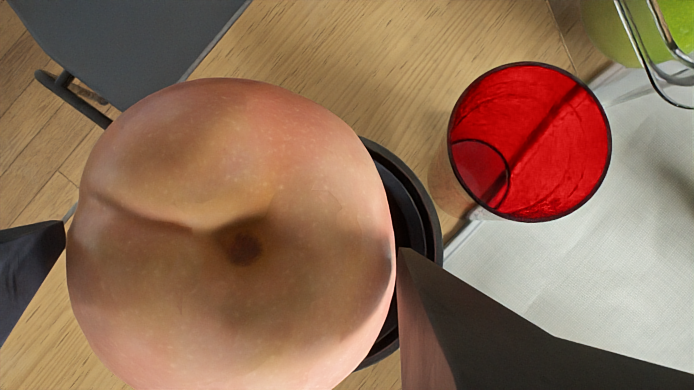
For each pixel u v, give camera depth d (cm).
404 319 9.2
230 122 9.2
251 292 9.1
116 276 8.6
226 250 9.7
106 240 8.9
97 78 59.4
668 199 29.7
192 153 8.8
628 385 5.6
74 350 29.1
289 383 9.1
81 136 103.3
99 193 9.4
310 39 30.6
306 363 9.0
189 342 8.5
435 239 17.6
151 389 9.3
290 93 11.2
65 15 60.3
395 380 29.0
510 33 30.7
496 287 29.2
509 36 30.7
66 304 29.3
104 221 9.2
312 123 10.3
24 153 103.0
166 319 8.4
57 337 29.1
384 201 11.1
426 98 30.3
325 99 30.3
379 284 10.1
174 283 8.5
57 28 60.1
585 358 6.1
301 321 8.8
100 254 8.8
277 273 9.3
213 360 8.6
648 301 29.2
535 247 29.4
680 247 29.4
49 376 28.9
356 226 9.6
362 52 30.6
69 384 28.9
